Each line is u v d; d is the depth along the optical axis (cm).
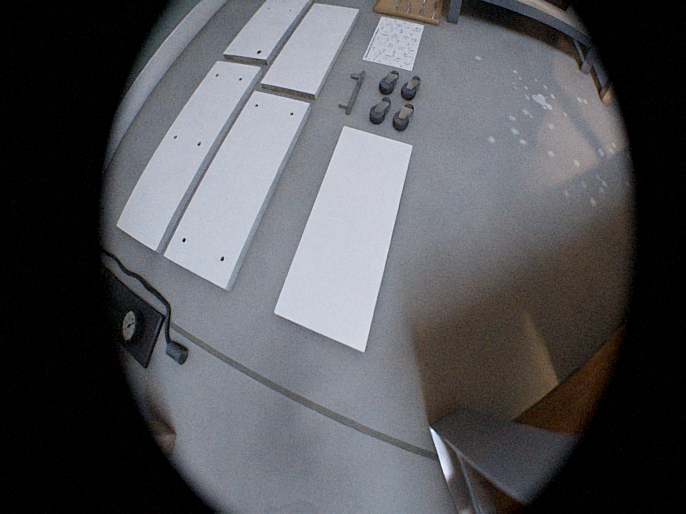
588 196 50.7
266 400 37.5
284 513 31.5
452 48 69.6
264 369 39.2
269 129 56.0
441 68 66.0
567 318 41.2
